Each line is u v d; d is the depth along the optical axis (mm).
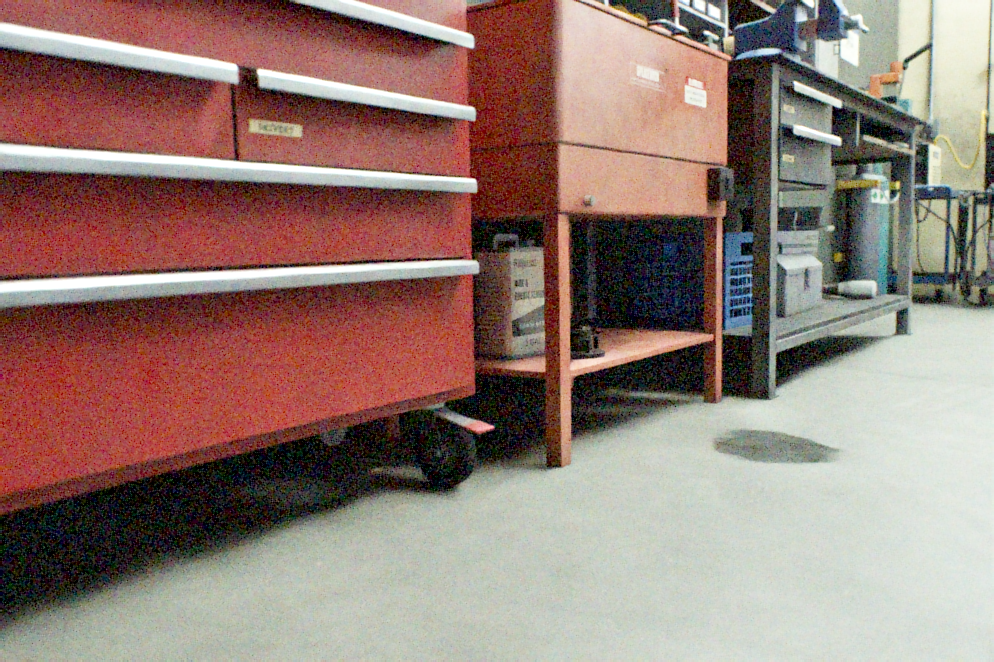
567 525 1347
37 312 946
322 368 1281
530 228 2554
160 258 1062
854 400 2303
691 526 1331
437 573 1164
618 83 1775
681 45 2005
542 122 1624
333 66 1273
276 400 1215
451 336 1519
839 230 5157
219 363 1137
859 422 2035
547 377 1685
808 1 2303
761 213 2304
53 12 946
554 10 1590
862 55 5401
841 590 1082
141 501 1520
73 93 967
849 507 1407
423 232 1448
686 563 1181
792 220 3343
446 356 1510
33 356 945
